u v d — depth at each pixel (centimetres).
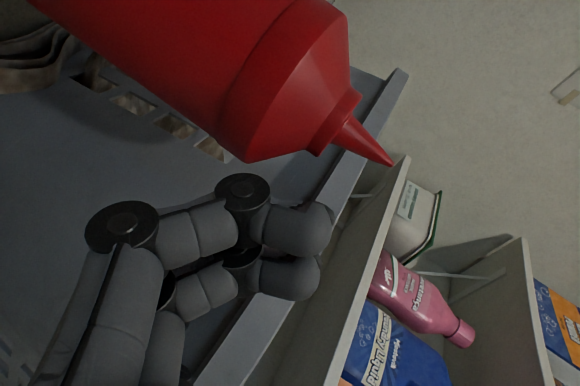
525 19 70.4
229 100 14.6
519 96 76.9
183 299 9.7
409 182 89.4
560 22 69.1
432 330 72.3
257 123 14.7
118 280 7.5
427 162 92.0
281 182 24.9
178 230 8.8
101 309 7.0
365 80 43.4
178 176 22.3
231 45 14.0
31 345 21.2
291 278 9.8
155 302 8.1
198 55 14.4
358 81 42.5
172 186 21.7
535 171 83.2
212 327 17.8
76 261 19.4
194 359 17.5
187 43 14.3
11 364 24.5
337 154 29.7
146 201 20.7
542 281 96.8
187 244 8.9
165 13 14.2
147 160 22.5
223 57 14.2
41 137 22.1
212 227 9.0
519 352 69.3
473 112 81.8
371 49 83.4
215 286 10.0
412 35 78.7
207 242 9.1
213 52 14.2
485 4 71.3
